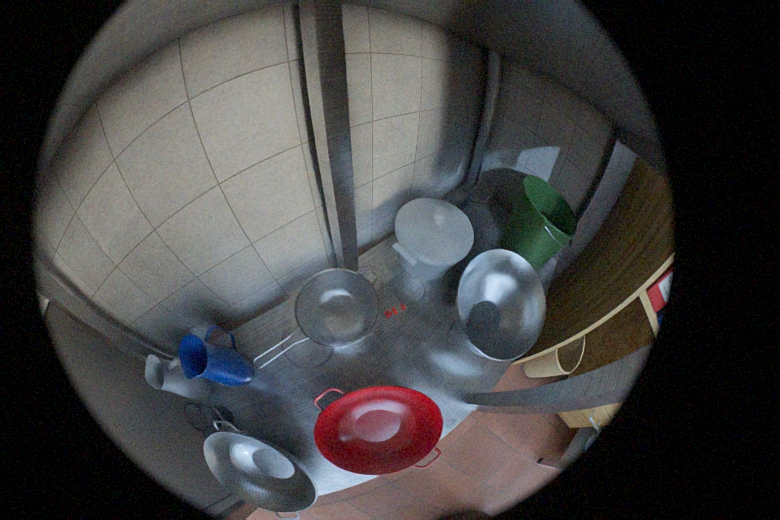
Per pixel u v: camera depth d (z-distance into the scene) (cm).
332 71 20.2
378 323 46.5
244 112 23.0
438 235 62.7
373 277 54.9
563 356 31.6
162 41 5.6
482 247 58.3
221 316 44.3
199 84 15.5
